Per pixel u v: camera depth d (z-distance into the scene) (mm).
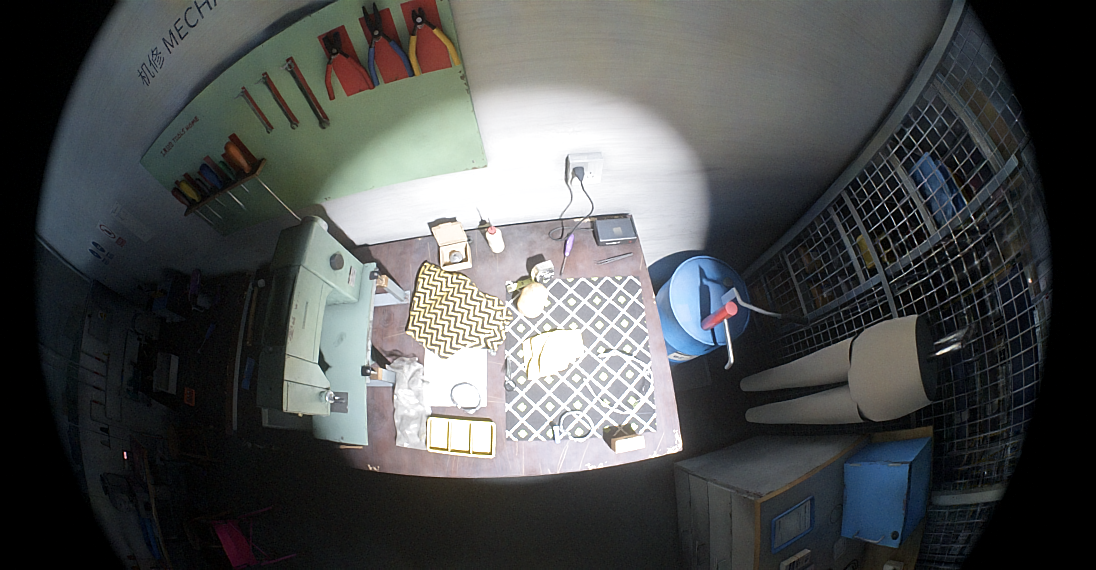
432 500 1313
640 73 523
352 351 652
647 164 792
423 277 880
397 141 604
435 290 870
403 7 329
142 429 729
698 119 636
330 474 1337
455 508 1297
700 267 1173
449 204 873
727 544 673
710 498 865
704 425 1430
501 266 921
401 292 862
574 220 979
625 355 763
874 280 671
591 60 496
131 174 278
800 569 397
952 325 969
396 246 968
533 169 782
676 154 756
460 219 949
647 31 429
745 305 823
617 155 756
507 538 1224
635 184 872
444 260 931
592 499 1309
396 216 884
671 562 1095
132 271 650
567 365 792
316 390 484
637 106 607
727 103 580
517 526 1255
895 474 298
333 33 328
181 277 890
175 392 699
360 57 393
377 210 840
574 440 712
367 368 630
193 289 718
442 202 859
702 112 614
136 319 673
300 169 595
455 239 916
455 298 849
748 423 1402
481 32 420
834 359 640
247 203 631
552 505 1304
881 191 856
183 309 838
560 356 786
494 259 932
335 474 1340
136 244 521
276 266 494
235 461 1269
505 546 1202
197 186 483
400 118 549
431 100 525
